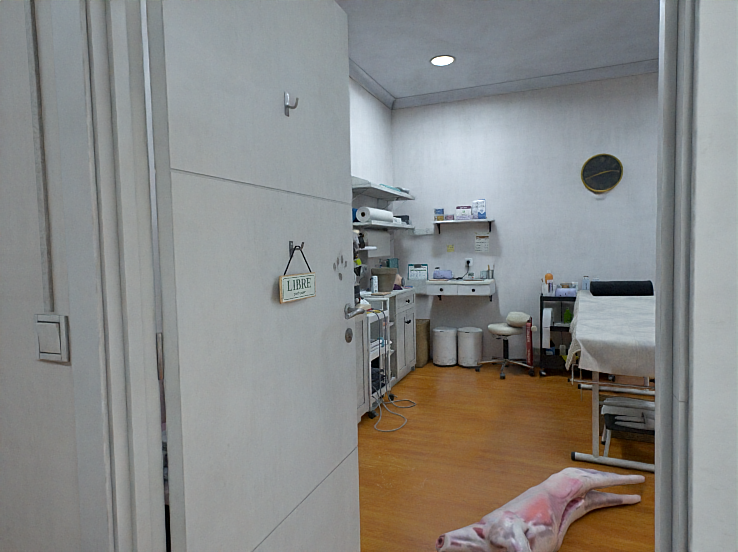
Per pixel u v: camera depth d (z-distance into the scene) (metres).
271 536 1.175
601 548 1.945
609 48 3.990
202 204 0.949
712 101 0.461
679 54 0.494
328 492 1.463
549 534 1.816
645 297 3.835
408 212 5.261
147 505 0.866
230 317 1.029
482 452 2.858
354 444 1.647
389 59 4.096
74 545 0.865
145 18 2.155
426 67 4.298
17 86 0.852
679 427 0.498
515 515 1.846
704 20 0.460
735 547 0.476
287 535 1.244
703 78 0.463
